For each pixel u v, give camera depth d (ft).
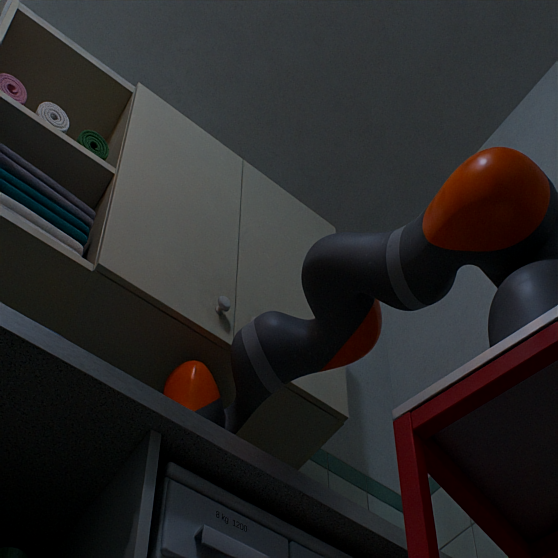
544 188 4.113
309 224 7.423
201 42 8.348
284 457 6.478
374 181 9.355
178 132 6.802
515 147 8.504
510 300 3.712
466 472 3.602
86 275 5.361
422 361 8.473
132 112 6.511
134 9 8.141
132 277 5.446
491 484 3.652
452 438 3.464
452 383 3.265
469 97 8.712
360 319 5.144
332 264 5.022
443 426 3.279
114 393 3.409
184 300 5.673
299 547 3.775
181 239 6.030
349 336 5.173
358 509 4.005
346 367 8.413
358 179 9.340
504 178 4.035
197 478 3.599
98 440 3.591
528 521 3.819
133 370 5.893
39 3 8.108
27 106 6.904
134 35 8.306
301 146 9.081
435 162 9.200
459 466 3.577
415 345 8.697
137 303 5.507
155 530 3.372
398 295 4.756
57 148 5.931
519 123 8.609
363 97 8.716
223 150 7.127
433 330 8.516
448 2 8.088
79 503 3.867
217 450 3.629
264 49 8.392
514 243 4.095
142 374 5.918
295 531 3.824
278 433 6.304
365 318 5.155
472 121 8.885
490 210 4.061
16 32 6.509
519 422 3.401
